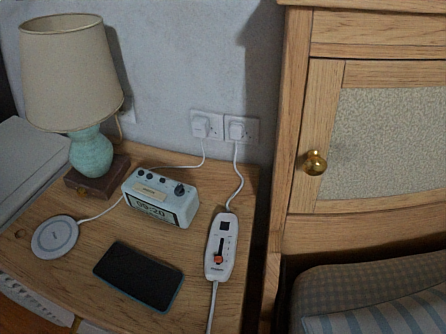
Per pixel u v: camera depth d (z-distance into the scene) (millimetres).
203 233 322
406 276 237
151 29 496
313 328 154
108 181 367
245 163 527
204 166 501
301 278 273
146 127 540
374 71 273
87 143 359
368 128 288
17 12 527
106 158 378
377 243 321
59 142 460
